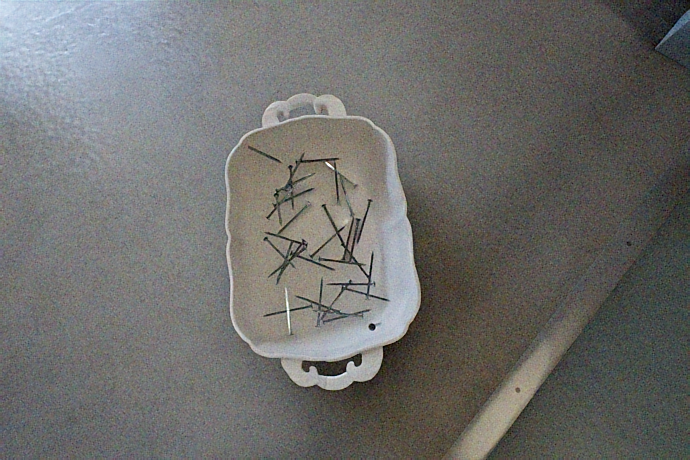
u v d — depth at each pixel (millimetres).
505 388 386
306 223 441
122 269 449
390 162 395
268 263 429
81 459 393
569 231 429
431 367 397
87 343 427
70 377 417
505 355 396
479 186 450
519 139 464
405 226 369
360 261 425
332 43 522
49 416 407
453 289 419
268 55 523
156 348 420
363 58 512
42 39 556
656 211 427
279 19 539
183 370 412
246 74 516
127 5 564
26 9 575
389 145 390
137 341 424
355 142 441
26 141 508
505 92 484
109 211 471
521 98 480
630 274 411
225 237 452
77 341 428
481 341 402
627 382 382
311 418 391
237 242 387
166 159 487
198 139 492
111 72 531
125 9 562
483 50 504
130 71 530
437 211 445
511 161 457
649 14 504
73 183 485
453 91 489
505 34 509
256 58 523
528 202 441
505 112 476
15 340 433
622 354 390
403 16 527
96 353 423
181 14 553
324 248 432
